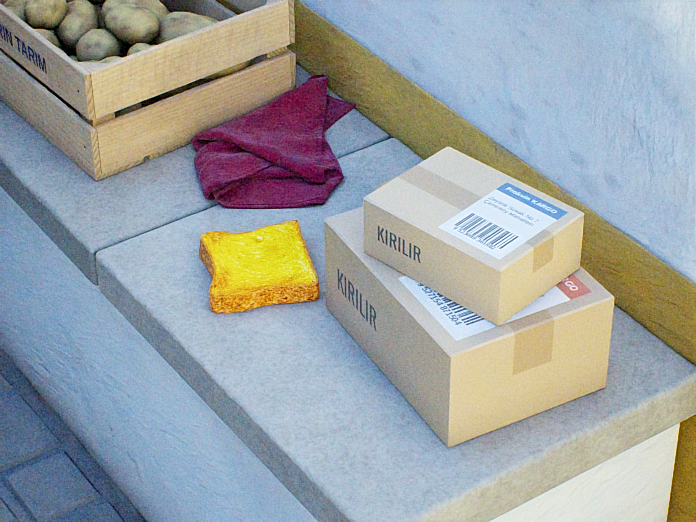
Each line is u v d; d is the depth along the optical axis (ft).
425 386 5.859
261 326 6.366
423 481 5.728
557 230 5.753
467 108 6.878
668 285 6.169
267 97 7.471
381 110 7.396
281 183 7.071
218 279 6.461
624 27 5.910
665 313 6.240
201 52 7.128
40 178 7.139
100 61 7.164
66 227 6.900
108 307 7.109
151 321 6.477
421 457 5.817
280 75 7.457
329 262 6.286
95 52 7.441
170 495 7.277
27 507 7.794
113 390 7.415
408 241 5.847
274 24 7.299
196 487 6.986
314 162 7.095
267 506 6.432
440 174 6.012
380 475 5.751
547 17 6.248
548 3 6.215
